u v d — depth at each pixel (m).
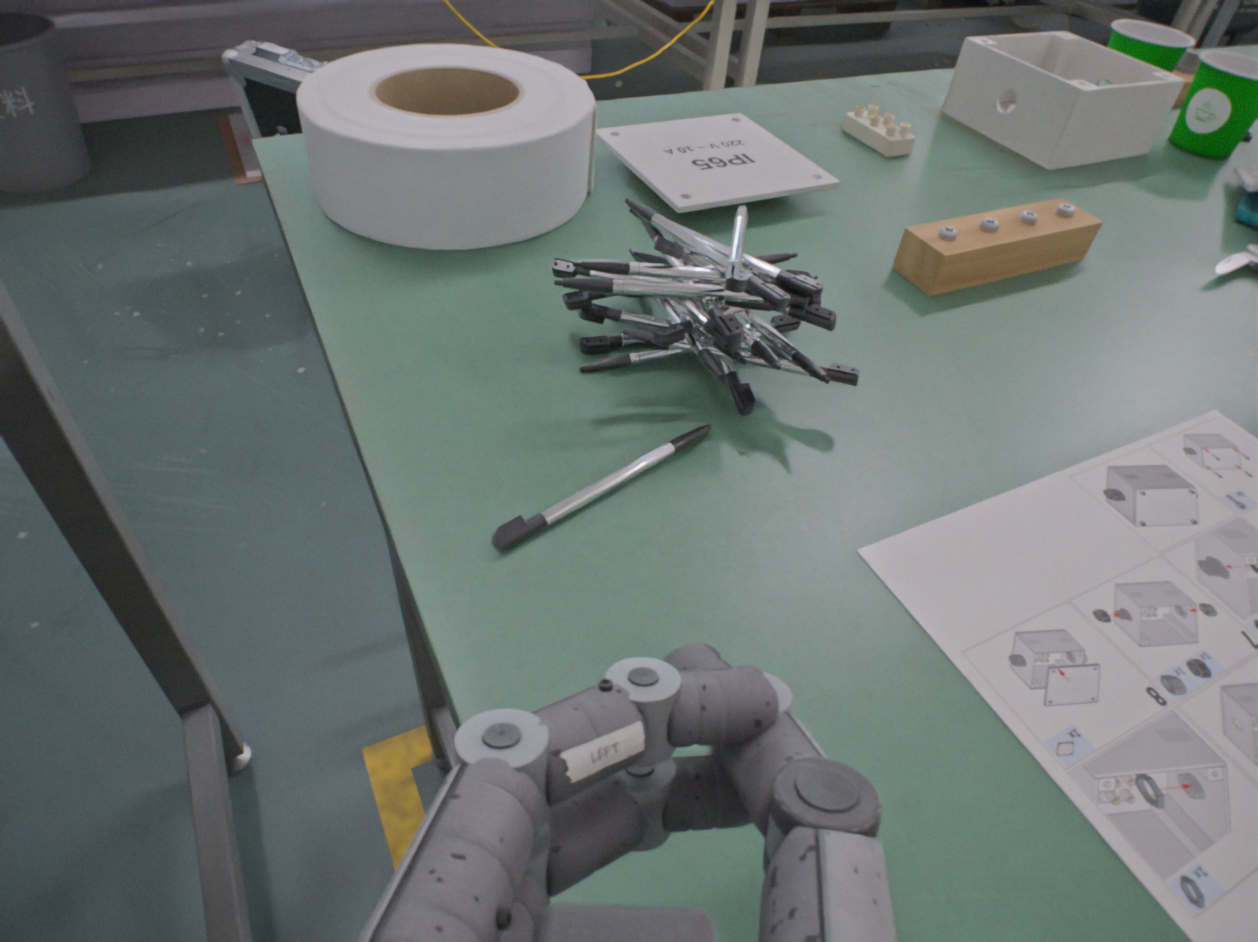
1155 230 0.482
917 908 0.191
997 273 0.415
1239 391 0.362
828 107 0.595
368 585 1.187
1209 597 0.269
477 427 0.306
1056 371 0.362
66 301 1.656
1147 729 0.230
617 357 0.335
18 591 1.131
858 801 0.121
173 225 1.913
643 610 0.249
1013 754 0.222
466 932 0.091
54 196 1.981
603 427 0.311
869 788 0.124
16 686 1.025
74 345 1.550
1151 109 0.545
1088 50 0.594
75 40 2.167
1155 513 0.297
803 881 0.107
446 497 0.278
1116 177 0.540
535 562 0.260
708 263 0.338
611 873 0.192
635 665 0.142
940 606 0.258
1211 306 0.418
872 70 3.203
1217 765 0.223
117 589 0.701
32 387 0.550
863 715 0.228
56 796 0.928
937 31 3.739
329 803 0.950
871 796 0.122
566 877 0.128
